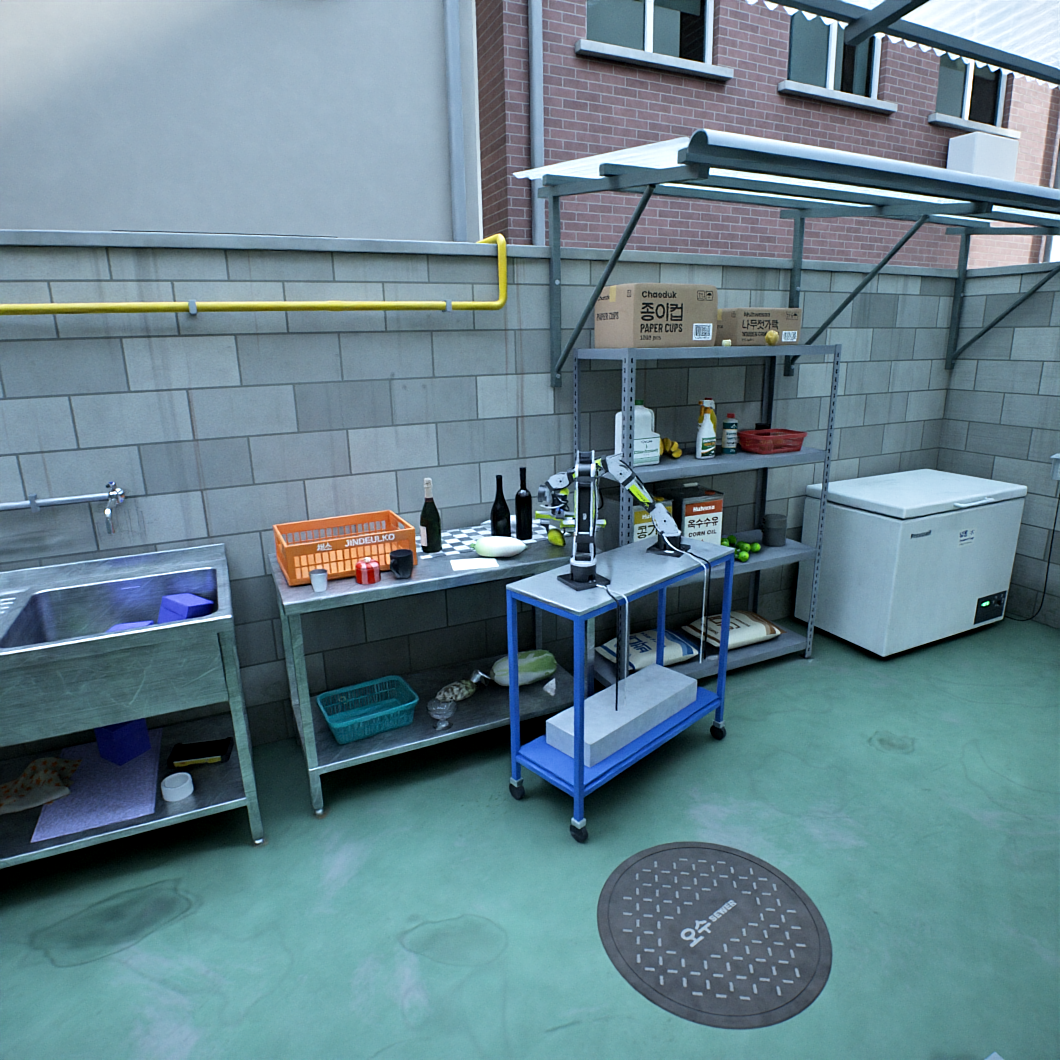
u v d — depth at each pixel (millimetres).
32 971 1905
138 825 2217
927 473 4260
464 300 2958
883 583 3585
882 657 3734
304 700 2439
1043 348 3915
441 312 2928
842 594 3842
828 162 2248
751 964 1906
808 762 2834
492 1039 1714
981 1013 1731
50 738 2658
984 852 2295
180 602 2502
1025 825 2415
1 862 2058
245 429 2704
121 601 2546
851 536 3734
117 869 2303
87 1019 1764
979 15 1744
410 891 2203
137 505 2601
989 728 3034
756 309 3215
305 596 2353
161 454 2595
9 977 1884
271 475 2789
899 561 3501
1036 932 1967
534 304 3101
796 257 3633
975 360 4291
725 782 2721
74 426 2449
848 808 2545
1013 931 1976
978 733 2998
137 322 2457
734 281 3542
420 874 2276
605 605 2258
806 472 4098
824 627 3994
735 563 3407
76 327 2380
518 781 2618
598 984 1862
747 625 3702
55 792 2342
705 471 3140
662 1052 1670
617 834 2446
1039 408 3981
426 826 2507
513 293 3046
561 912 2110
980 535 3766
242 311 2560
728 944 1975
